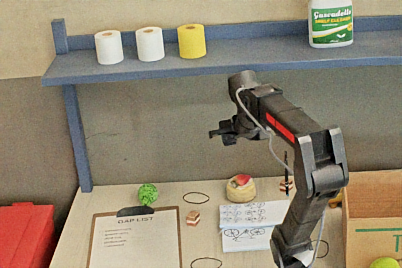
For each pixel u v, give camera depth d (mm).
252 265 1637
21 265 1753
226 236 1736
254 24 1776
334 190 1288
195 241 1746
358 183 1678
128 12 1811
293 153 1965
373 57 1609
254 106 1447
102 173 2028
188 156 1987
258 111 1450
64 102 1935
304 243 1469
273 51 1693
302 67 1631
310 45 1709
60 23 1783
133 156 1997
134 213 1868
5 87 1924
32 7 1818
